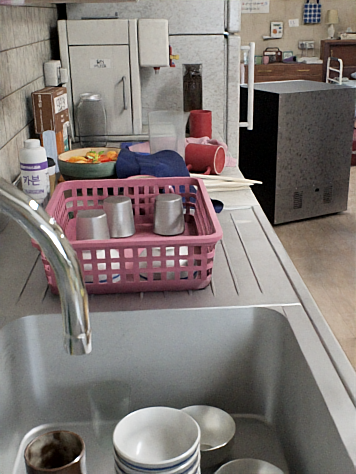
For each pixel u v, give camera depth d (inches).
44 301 38.39
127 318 37.17
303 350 32.48
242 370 38.79
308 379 30.94
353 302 112.20
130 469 28.41
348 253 134.92
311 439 30.24
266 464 32.54
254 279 41.18
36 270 43.07
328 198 167.15
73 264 19.35
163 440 31.79
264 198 153.08
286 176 148.31
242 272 42.32
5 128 55.05
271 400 38.61
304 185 151.84
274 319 37.14
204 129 85.10
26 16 66.09
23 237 49.50
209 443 36.88
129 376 38.40
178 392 38.98
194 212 51.38
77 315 19.87
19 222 18.73
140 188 51.60
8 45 57.29
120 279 38.75
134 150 78.82
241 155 159.26
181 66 92.85
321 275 123.84
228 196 59.44
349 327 103.35
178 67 92.87
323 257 132.90
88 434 38.19
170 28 90.81
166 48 81.31
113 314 37.03
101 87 82.51
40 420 38.73
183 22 90.63
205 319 37.53
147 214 51.77
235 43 92.18
